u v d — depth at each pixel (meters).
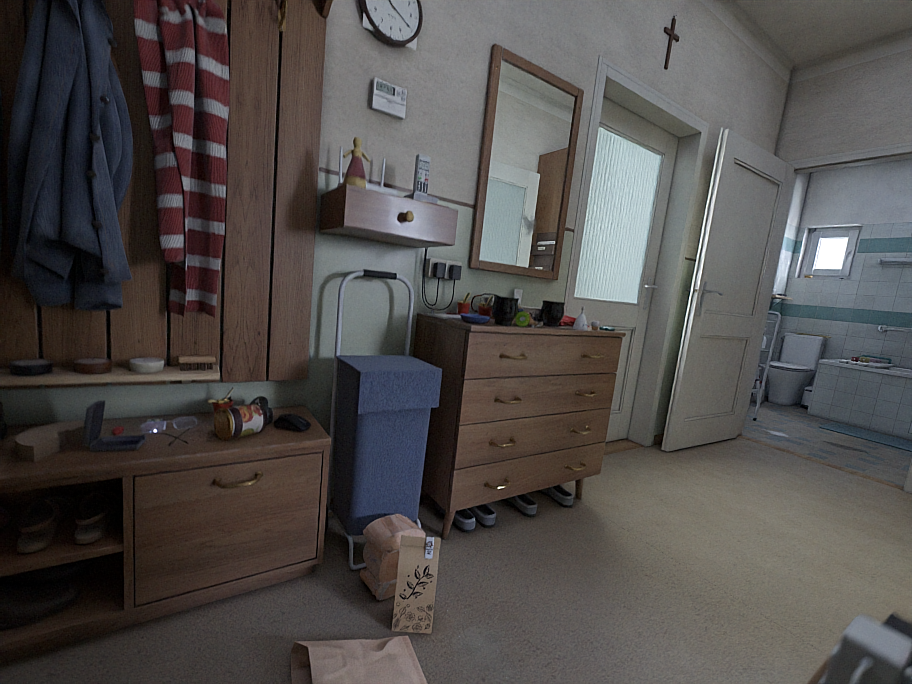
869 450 3.173
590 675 1.012
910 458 3.079
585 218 2.029
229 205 1.186
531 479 1.608
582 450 1.753
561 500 1.820
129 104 1.032
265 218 1.242
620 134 2.262
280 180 1.246
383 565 1.157
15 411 1.042
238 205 1.198
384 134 1.423
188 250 1.146
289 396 1.405
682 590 1.356
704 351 2.689
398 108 1.410
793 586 1.438
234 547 1.088
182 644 0.980
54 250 0.925
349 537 1.282
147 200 1.084
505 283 1.832
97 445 0.976
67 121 0.896
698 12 2.226
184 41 0.992
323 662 0.904
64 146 0.898
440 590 1.242
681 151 2.531
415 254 1.568
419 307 1.618
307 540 1.197
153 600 1.006
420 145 1.501
